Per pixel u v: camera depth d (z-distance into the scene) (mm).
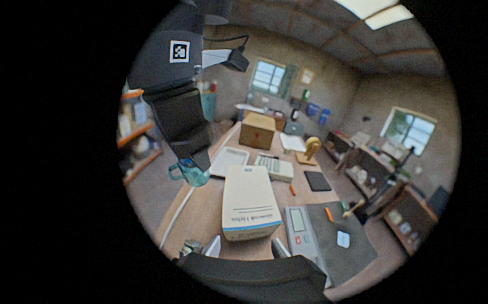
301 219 269
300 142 958
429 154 786
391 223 828
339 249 176
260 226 152
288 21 1325
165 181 657
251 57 1982
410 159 1115
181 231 116
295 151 762
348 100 2888
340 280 89
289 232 222
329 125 3172
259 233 173
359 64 2073
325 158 2779
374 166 1826
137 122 459
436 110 694
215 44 1628
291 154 701
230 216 147
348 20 879
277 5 846
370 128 2140
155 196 450
